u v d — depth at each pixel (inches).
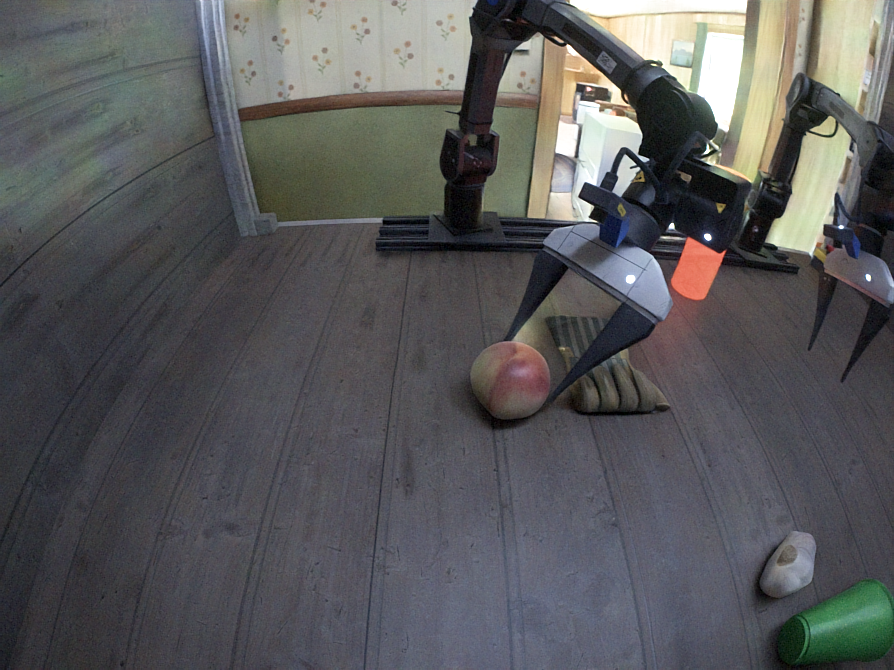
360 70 39.16
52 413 10.39
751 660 5.86
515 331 15.76
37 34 5.86
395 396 15.92
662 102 10.03
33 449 8.87
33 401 9.32
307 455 13.51
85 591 7.33
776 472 11.55
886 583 5.09
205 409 14.95
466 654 8.13
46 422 9.94
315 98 40.92
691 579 9.04
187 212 21.04
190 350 17.93
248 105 40.86
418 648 8.29
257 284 22.84
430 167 47.90
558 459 13.39
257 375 16.70
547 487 12.49
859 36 17.27
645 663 7.12
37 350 9.80
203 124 21.21
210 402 15.28
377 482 12.75
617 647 7.77
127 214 15.44
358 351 18.08
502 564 10.38
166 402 15.07
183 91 18.12
